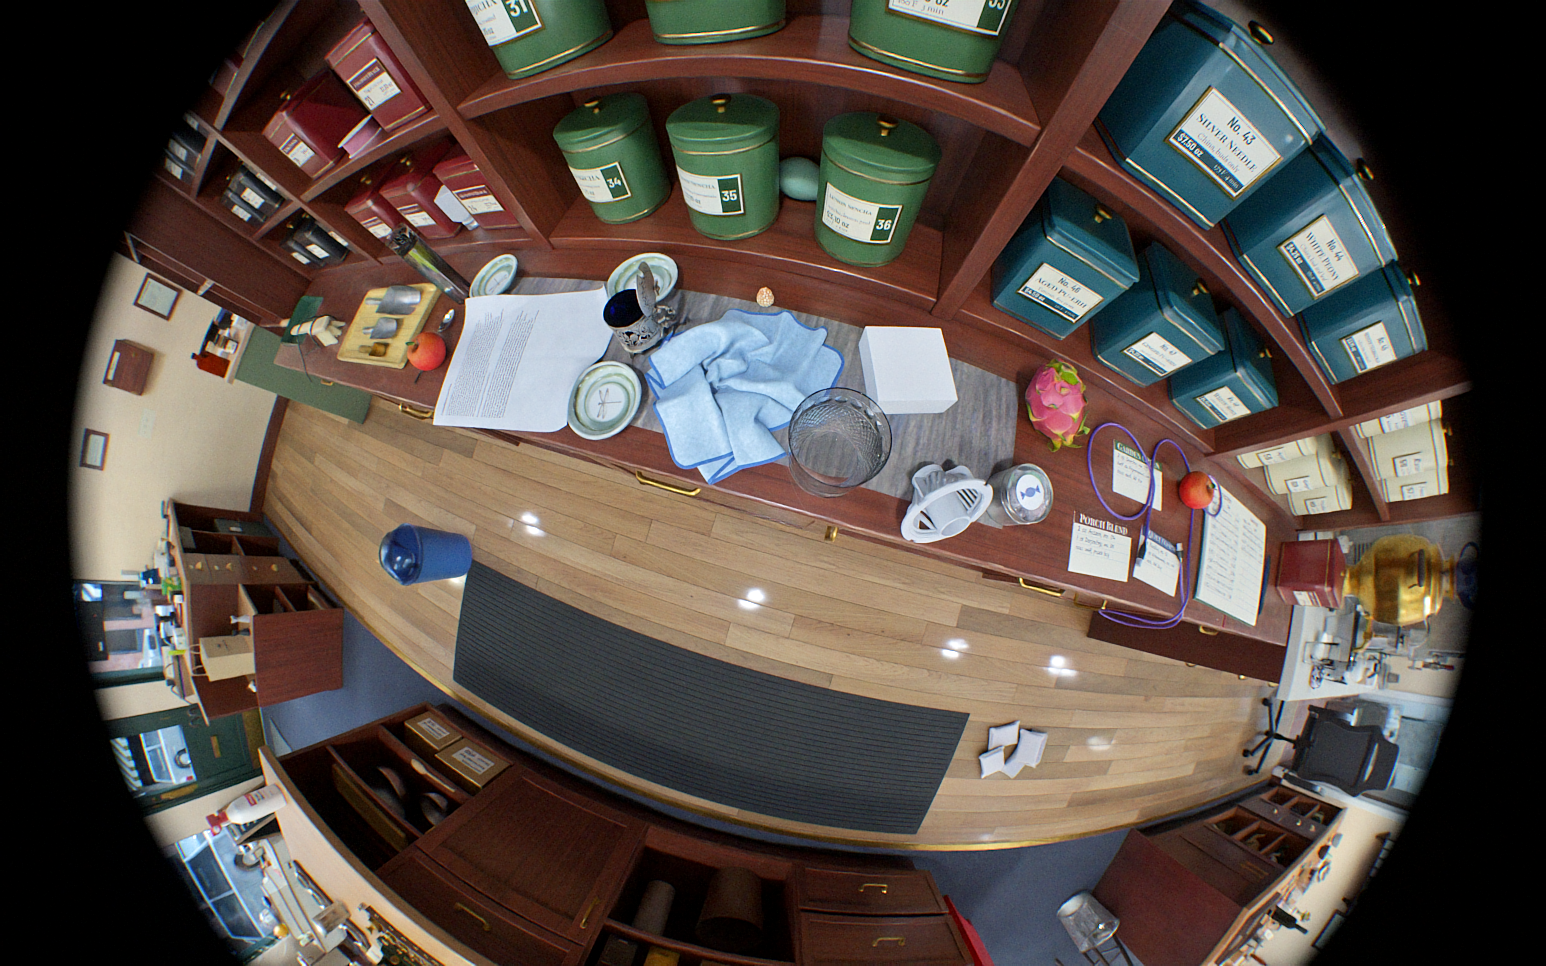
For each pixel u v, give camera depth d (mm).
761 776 1159
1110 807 1073
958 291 351
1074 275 275
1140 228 264
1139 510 377
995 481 359
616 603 1248
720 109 247
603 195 348
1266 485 354
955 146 295
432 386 408
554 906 530
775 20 146
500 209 366
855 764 1160
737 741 1179
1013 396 395
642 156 317
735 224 369
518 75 157
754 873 984
